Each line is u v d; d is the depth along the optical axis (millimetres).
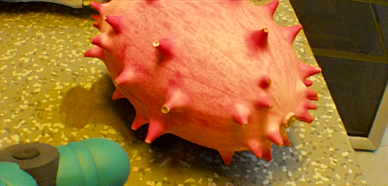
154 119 246
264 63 225
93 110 289
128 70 239
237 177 263
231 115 223
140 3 245
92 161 124
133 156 268
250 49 225
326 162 274
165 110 223
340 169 271
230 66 223
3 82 301
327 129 291
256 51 225
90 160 124
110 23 242
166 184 257
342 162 274
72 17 352
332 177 266
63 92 298
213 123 230
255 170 267
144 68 237
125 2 252
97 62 319
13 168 112
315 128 291
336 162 274
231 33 228
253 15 238
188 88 226
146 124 284
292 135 286
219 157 272
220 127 230
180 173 262
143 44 238
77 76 309
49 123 280
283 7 378
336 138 287
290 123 234
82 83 305
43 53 322
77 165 122
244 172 265
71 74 310
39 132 275
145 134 279
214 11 233
